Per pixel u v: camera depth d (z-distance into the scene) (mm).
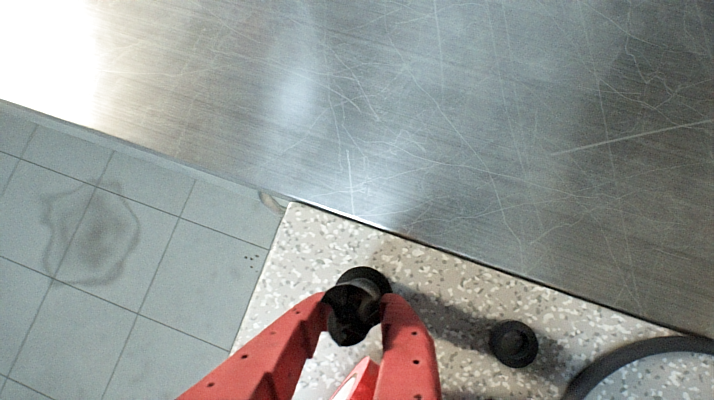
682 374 196
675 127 222
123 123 248
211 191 1183
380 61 244
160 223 1174
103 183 1214
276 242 226
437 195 224
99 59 259
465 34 244
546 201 219
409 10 250
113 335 1115
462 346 207
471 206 221
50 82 259
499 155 226
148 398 1073
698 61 229
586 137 225
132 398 1076
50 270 1169
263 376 88
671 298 204
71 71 259
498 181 223
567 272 210
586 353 202
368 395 136
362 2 253
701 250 208
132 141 245
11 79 261
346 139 235
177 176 1201
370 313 147
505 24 243
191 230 1162
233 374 88
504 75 236
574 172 221
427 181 226
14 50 266
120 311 1128
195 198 1182
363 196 227
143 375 1087
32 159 1250
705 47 231
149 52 258
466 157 227
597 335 203
